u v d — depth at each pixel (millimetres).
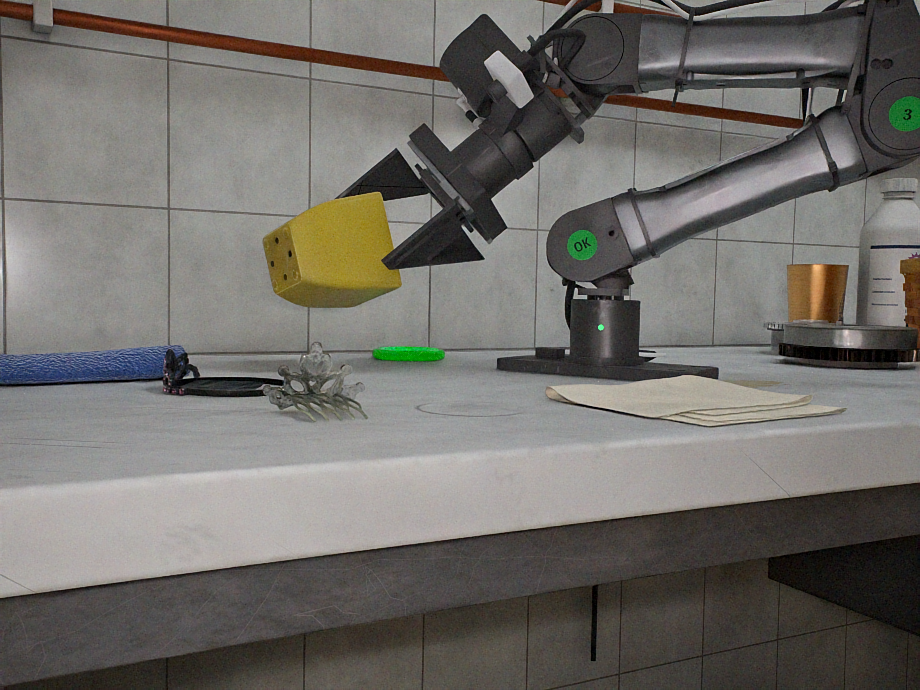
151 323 931
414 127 1053
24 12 837
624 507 454
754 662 1365
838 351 929
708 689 1325
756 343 1328
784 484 506
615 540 478
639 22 764
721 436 483
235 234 965
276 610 394
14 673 348
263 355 949
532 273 1141
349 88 1014
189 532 354
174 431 455
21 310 875
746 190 742
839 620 1447
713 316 1286
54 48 875
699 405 565
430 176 787
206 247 952
